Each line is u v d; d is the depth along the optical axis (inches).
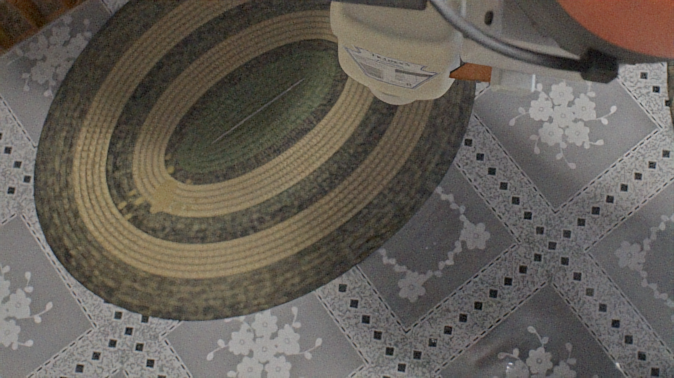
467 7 20.24
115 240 39.35
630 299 38.57
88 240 39.37
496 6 18.72
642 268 38.91
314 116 40.73
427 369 37.91
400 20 23.33
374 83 26.87
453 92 40.95
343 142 40.39
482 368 37.89
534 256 39.10
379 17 23.34
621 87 41.06
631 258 39.03
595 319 38.37
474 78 22.28
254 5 42.18
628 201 39.68
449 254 39.16
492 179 40.01
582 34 15.90
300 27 41.86
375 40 23.29
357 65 26.16
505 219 39.53
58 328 38.52
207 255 39.14
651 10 13.15
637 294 38.62
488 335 38.24
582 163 40.15
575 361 37.92
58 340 38.39
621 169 40.06
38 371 38.07
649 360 37.90
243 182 39.97
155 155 40.34
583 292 38.67
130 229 39.47
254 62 41.44
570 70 15.99
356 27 23.25
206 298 38.65
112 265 39.07
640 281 38.76
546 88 41.09
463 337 38.23
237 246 39.22
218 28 41.90
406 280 38.89
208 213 39.62
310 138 40.46
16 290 38.97
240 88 41.12
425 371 37.89
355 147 40.33
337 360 38.05
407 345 38.18
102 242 39.34
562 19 15.91
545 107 40.85
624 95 40.96
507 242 39.27
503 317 38.43
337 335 38.32
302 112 40.78
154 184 39.99
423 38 23.21
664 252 39.08
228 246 39.23
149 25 41.97
